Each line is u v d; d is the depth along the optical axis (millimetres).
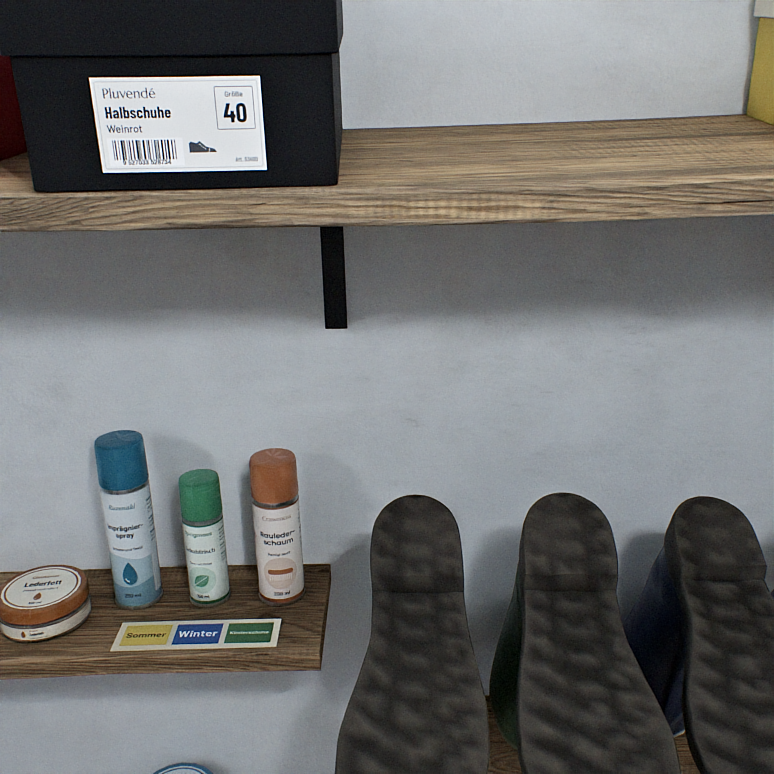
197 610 1079
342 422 1097
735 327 1052
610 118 974
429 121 976
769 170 679
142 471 1039
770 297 1040
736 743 790
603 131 894
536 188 672
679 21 942
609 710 777
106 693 1235
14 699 1238
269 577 1069
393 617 839
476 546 1154
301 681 1227
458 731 769
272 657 1009
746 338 1056
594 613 838
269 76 651
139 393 1087
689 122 926
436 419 1095
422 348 1064
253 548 1158
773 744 793
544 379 1076
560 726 772
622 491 1125
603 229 1014
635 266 1028
